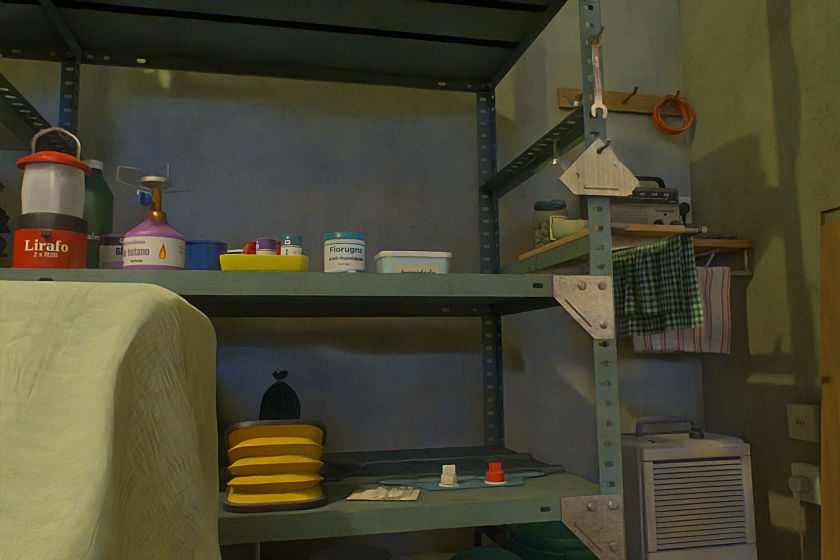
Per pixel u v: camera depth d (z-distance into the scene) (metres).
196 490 0.446
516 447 1.821
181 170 1.711
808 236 1.585
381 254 1.372
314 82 1.814
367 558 1.401
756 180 1.757
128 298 0.431
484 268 1.699
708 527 1.605
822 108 1.548
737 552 1.612
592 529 1.056
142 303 0.432
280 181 1.763
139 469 0.397
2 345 0.387
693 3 2.031
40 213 0.960
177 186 1.704
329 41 1.519
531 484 1.154
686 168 2.039
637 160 2.005
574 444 1.859
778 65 1.685
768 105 1.718
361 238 1.393
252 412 1.681
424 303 1.640
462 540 1.760
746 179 1.795
